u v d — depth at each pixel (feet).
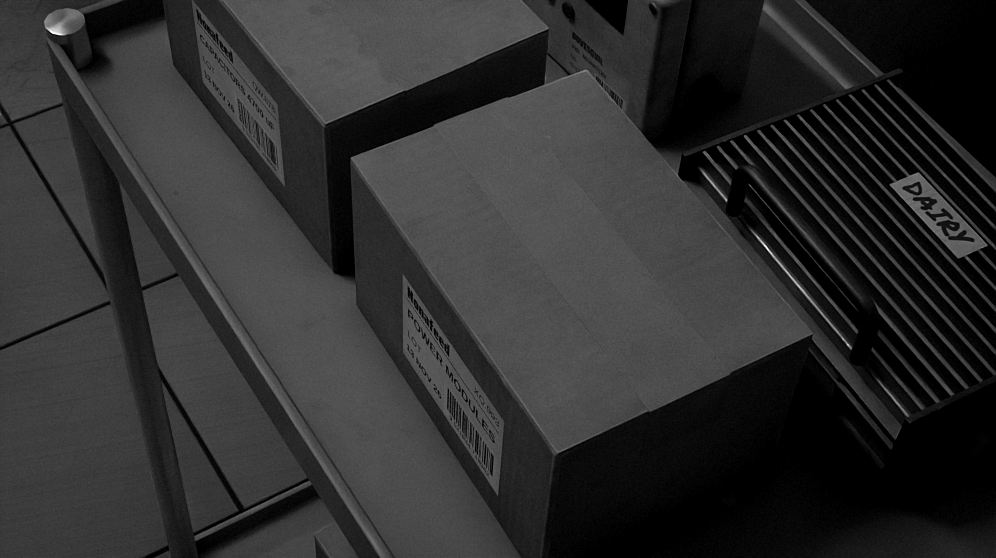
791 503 2.697
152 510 5.664
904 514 2.693
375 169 2.599
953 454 2.714
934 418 2.544
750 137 2.908
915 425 2.524
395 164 2.608
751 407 2.500
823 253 2.568
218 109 3.141
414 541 2.619
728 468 2.628
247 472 5.780
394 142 2.639
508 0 2.872
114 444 5.830
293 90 2.716
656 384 2.355
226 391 5.998
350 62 2.753
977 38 5.841
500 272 2.476
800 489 2.715
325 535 4.571
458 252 2.497
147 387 4.149
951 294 2.702
